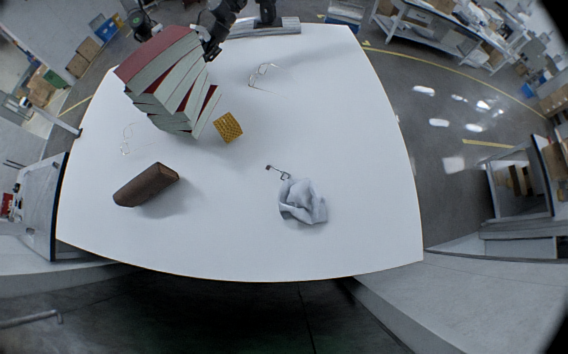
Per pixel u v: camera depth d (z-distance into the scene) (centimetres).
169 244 41.4
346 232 39.5
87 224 44.6
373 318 45.5
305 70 54.9
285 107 50.5
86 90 197.1
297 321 53.4
